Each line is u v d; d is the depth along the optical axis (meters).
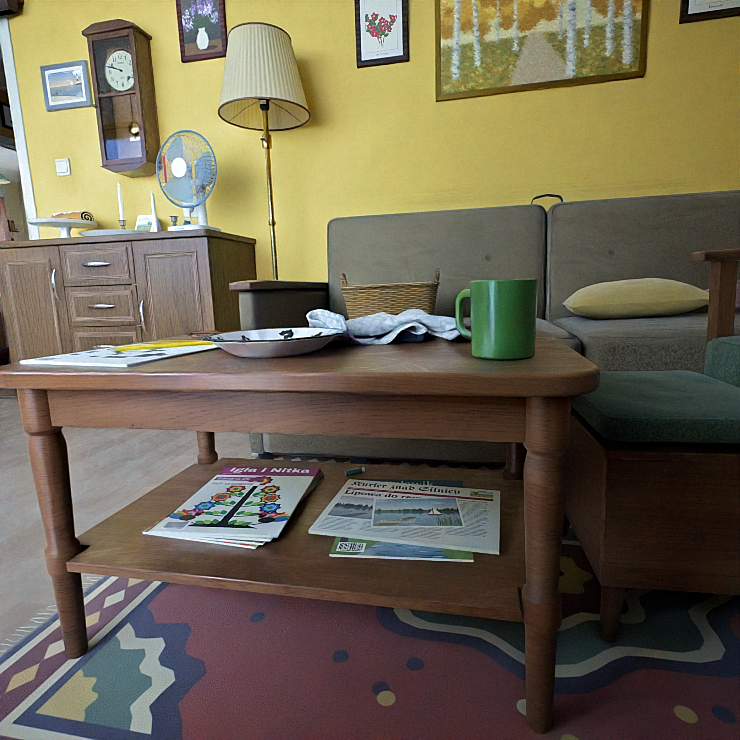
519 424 0.536
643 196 1.813
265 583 0.630
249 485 0.910
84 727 0.619
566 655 0.710
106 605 0.861
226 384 0.560
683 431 0.650
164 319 2.040
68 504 0.706
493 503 0.814
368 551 0.689
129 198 2.452
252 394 0.600
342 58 2.120
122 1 2.289
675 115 1.891
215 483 0.925
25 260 2.134
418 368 0.535
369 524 0.756
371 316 0.907
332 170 2.210
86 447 1.796
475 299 0.578
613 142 1.951
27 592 0.918
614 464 0.678
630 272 1.795
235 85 1.864
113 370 0.596
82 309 2.119
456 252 1.932
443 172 2.108
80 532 1.145
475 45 1.985
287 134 2.227
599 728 0.593
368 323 0.880
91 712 0.641
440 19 1.996
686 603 0.816
